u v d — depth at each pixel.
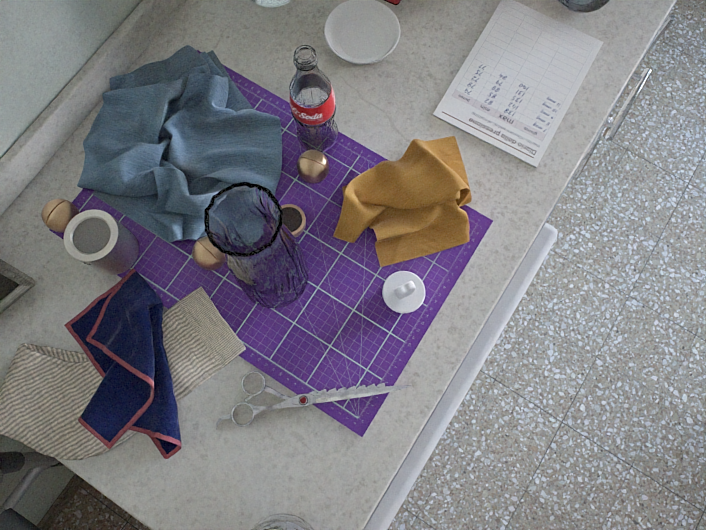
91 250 0.636
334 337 0.673
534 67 0.770
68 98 0.705
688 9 1.868
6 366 0.665
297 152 0.736
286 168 0.730
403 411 0.653
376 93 0.763
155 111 0.730
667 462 1.493
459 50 0.781
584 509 1.461
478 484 1.476
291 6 0.799
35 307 0.684
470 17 0.796
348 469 0.636
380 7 0.775
